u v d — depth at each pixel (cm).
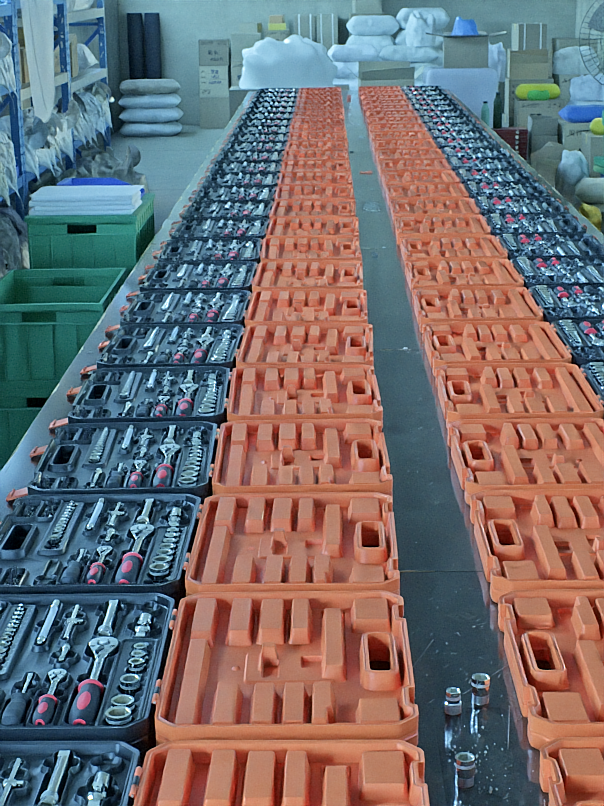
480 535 260.3
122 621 230.0
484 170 728.4
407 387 369.2
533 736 196.5
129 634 225.0
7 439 503.3
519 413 329.7
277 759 190.3
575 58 1443.0
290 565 250.9
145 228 609.8
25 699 203.3
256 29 1764.7
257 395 356.5
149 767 185.1
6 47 798.9
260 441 314.6
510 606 230.0
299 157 814.9
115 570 248.2
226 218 600.7
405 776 183.0
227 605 236.3
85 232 640.5
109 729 194.7
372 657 222.3
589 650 215.0
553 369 371.0
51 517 272.7
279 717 201.9
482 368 371.3
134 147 1030.4
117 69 1786.5
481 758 194.8
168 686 206.9
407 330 427.9
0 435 502.9
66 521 269.5
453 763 193.7
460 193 657.3
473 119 984.4
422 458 315.2
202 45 1765.1
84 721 197.5
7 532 264.2
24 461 317.7
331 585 239.3
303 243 542.7
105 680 211.3
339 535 260.9
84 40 1546.3
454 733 201.3
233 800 180.6
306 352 387.9
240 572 246.0
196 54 1810.1
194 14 1798.1
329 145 850.7
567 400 347.6
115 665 213.6
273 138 889.1
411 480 301.7
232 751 188.5
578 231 564.6
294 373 366.3
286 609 236.2
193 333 410.8
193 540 265.9
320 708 199.2
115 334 409.1
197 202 646.0
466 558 261.2
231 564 254.6
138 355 391.2
